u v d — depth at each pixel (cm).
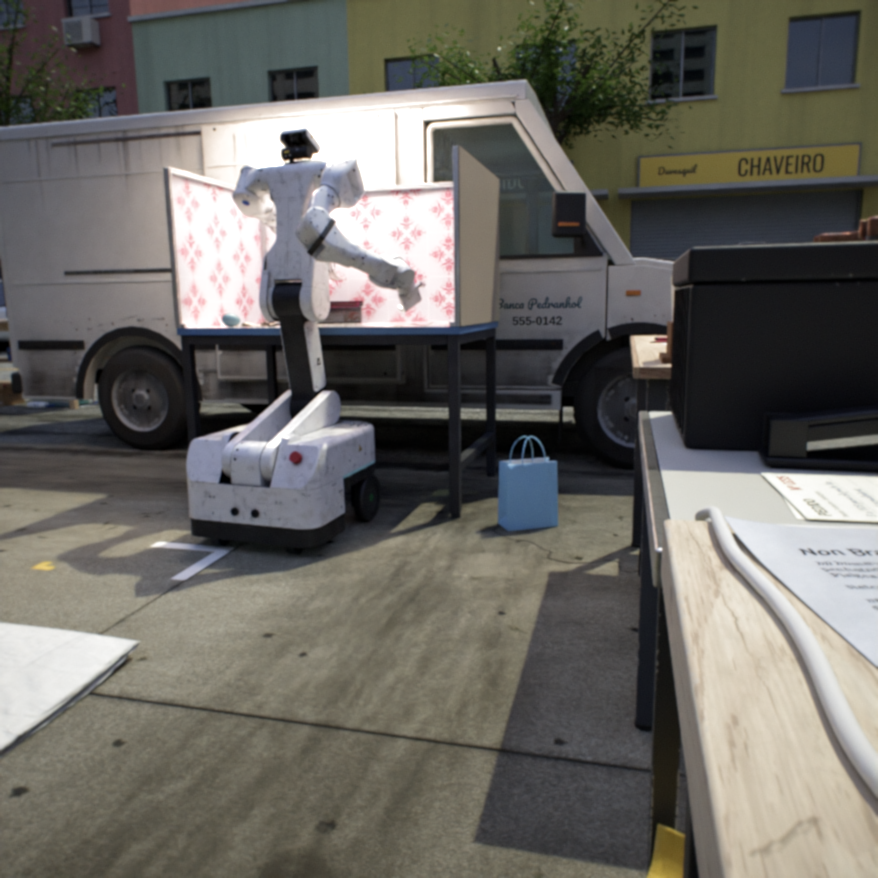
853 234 64.8
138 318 414.3
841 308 52.4
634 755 135.7
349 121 360.9
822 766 13.4
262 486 244.3
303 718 149.5
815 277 52.3
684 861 41.4
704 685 16.3
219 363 401.5
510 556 243.1
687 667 17.4
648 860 80.1
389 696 157.4
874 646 17.9
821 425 49.3
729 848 11.5
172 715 151.3
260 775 131.5
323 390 281.9
